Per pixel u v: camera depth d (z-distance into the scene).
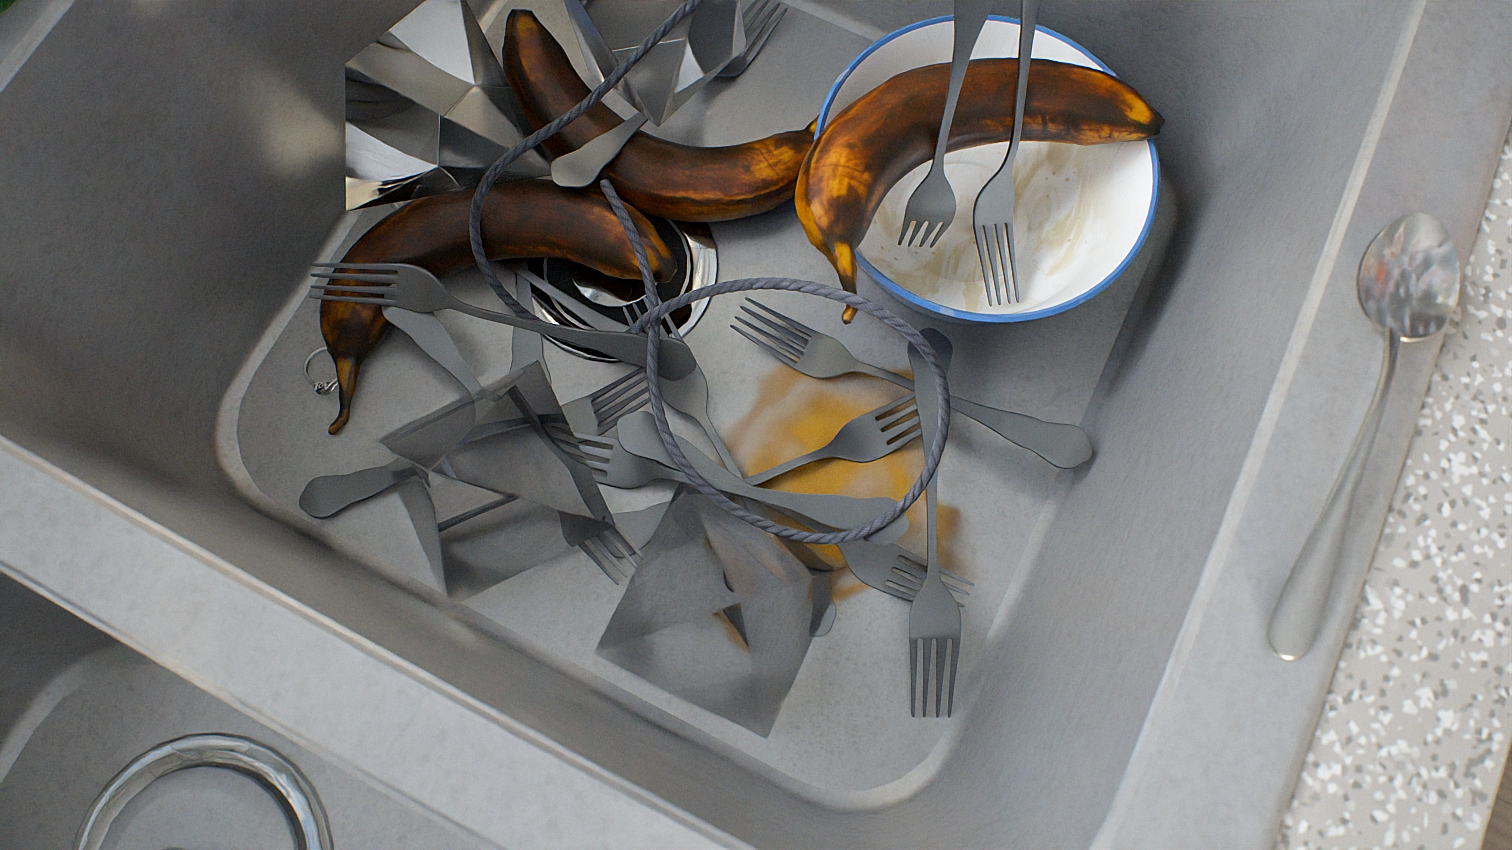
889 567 0.462
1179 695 0.272
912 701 0.444
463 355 0.489
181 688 0.387
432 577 0.460
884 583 0.460
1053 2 0.473
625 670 0.450
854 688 0.449
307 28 0.432
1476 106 0.321
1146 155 0.453
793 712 0.446
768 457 0.476
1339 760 0.270
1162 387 0.407
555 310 0.495
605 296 0.494
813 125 0.503
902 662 0.452
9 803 0.374
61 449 0.329
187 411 0.454
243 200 0.440
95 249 0.381
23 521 0.280
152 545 0.279
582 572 0.461
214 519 0.358
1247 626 0.277
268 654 0.272
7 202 0.340
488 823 0.261
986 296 0.483
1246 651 0.275
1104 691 0.311
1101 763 0.287
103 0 0.341
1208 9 0.437
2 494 0.282
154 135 0.384
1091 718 0.311
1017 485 0.475
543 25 0.540
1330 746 0.271
